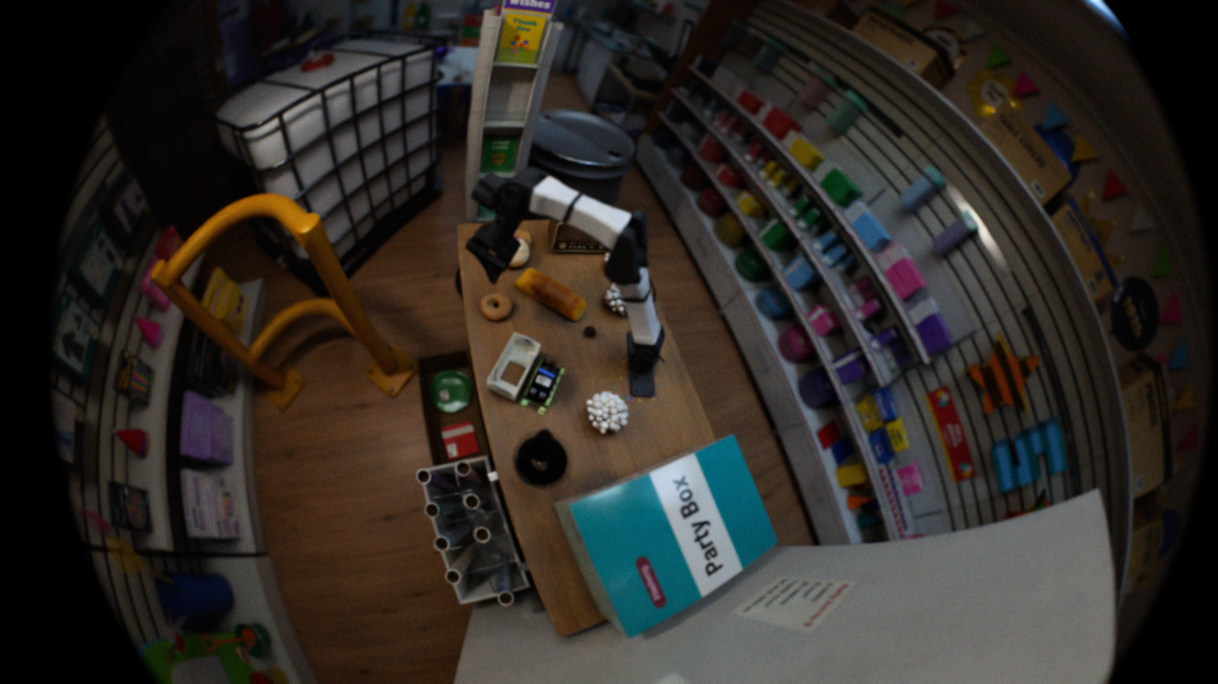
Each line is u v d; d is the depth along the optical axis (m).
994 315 1.022
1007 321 0.956
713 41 1.976
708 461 0.666
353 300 0.871
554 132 1.459
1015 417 0.927
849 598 0.362
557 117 1.551
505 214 0.586
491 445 0.695
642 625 0.461
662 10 2.336
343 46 0.867
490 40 0.651
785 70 1.732
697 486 0.630
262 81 0.541
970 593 0.190
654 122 2.735
